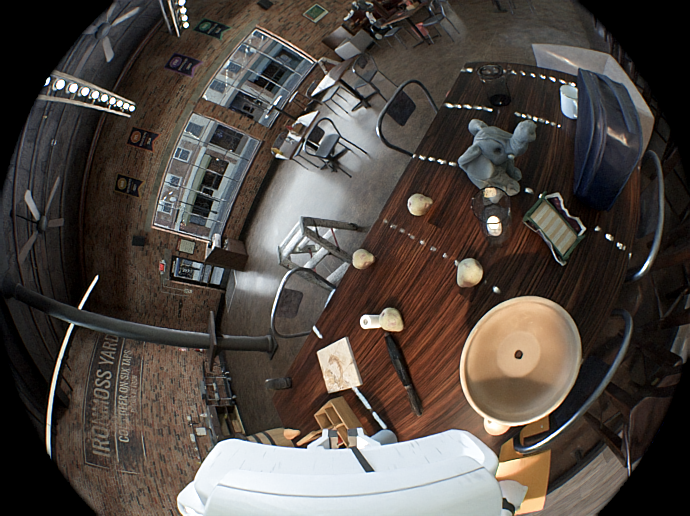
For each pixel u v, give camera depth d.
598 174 0.149
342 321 0.818
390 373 0.610
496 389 0.337
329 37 3.118
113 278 3.431
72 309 0.782
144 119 2.286
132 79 1.312
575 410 0.164
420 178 0.682
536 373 0.290
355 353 0.734
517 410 0.256
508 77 0.397
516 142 0.263
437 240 0.598
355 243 2.168
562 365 0.222
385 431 0.520
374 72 1.943
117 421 1.447
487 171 0.391
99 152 1.749
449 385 0.464
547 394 0.221
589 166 0.161
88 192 1.954
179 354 4.535
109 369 2.238
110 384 1.980
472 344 0.379
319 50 3.582
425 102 1.800
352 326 0.774
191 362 4.623
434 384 0.496
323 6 2.453
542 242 0.359
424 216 0.646
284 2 1.952
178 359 4.367
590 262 0.244
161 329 1.847
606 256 0.204
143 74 1.456
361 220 2.175
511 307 0.335
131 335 1.462
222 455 0.079
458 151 0.578
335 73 2.145
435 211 0.619
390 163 2.033
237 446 0.095
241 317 4.500
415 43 2.108
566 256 0.276
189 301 5.592
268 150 4.820
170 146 3.179
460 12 1.297
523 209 0.407
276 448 0.103
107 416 1.291
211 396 4.123
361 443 0.132
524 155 0.400
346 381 0.712
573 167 0.275
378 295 0.720
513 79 0.382
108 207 2.643
